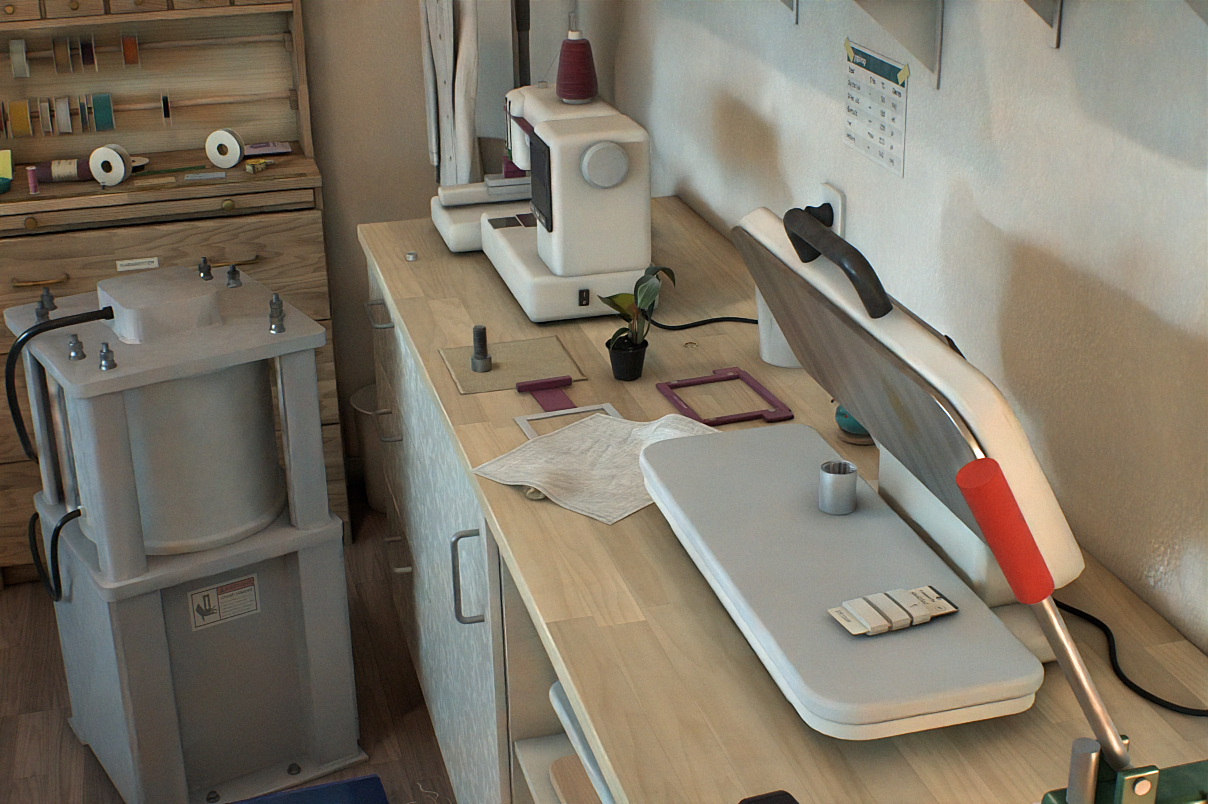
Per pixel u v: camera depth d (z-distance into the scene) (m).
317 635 2.984
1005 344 2.048
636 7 3.441
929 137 2.184
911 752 1.549
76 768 3.105
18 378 3.556
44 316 2.835
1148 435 1.758
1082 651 1.706
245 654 2.990
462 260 2.950
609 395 2.363
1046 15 1.832
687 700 1.638
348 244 4.005
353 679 3.071
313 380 2.823
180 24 3.701
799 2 2.568
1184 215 1.646
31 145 3.713
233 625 2.957
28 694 3.343
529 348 2.539
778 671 1.591
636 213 2.589
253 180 3.533
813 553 1.754
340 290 4.042
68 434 3.000
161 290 2.814
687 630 1.762
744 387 2.381
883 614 1.611
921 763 1.533
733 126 2.939
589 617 1.791
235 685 2.999
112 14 3.488
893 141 2.292
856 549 1.761
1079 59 1.801
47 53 3.578
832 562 1.735
